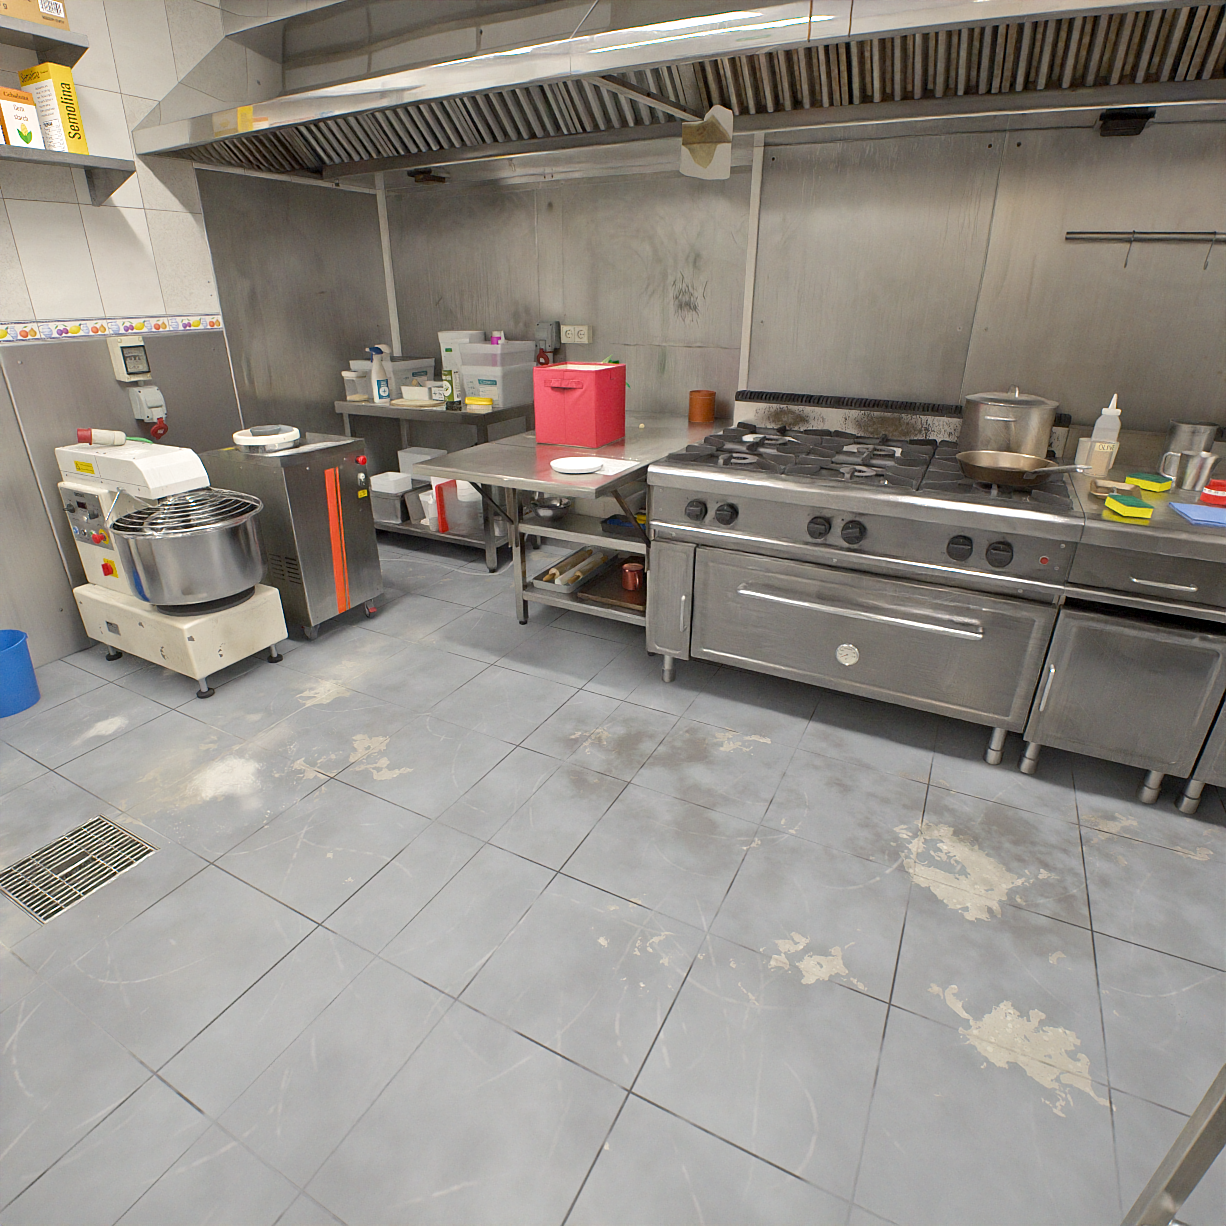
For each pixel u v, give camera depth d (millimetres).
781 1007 1429
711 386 3315
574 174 3236
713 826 1933
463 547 4082
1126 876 1748
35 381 2533
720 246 3062
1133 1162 1142
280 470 2575
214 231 3016
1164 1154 1151
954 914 1647
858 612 2077
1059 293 2420
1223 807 1986
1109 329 2390
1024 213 2382
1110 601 1802
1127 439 2331
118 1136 1175
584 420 2580
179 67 2738
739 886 1733
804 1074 1300
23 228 2398
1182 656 1770
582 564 3225
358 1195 1108
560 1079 1292
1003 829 1915
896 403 2679
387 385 3682
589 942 1579
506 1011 1420
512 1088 1275
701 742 2300
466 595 3425
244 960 1519
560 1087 1278
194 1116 1213
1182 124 2103
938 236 2527
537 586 3068
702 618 2405
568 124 2728
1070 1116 1216
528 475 2224
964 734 2341
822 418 2780
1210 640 1726
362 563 3022
